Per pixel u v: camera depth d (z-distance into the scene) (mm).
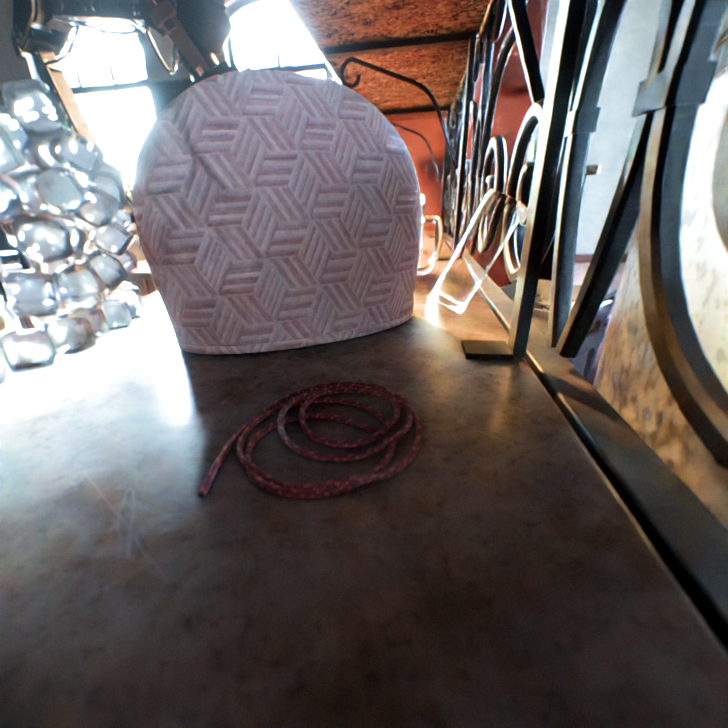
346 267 392
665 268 206
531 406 275
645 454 235
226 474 216
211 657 128
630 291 668
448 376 327
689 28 188
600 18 283
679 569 167
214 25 615
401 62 916
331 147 368
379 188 393
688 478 416
